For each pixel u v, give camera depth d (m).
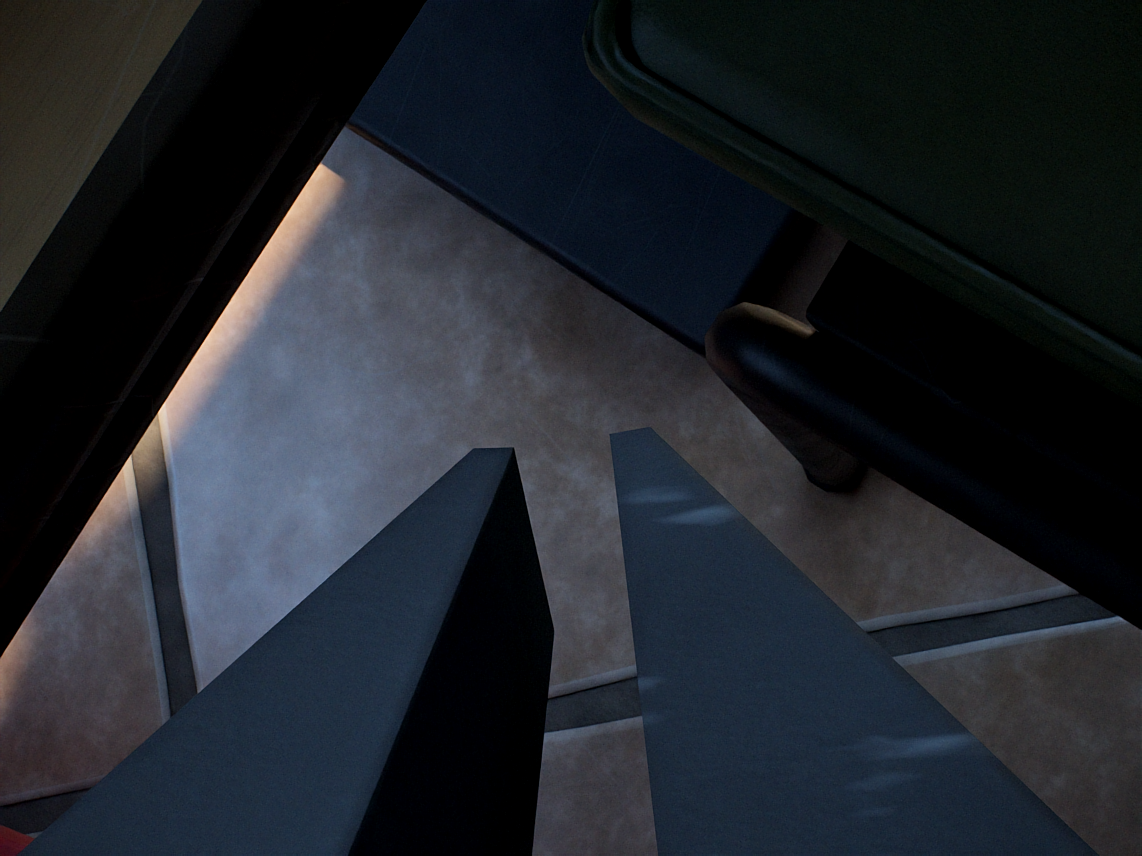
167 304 0.373
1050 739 1.036
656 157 1.085
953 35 0.599
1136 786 1.025
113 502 1.149
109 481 0.387
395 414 1.123
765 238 1.068
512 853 0.110
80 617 1.145
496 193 1.099
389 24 0.382
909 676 0.092
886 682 0.092
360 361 1.130
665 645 0.096
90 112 0.367
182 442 1.145
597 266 1.084
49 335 0.365
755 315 0.662
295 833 0.089
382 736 0.094
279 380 1.138
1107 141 0.587
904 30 0.603
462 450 1.113
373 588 0.103
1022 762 1.038
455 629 0.102
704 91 0.619
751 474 1.081
